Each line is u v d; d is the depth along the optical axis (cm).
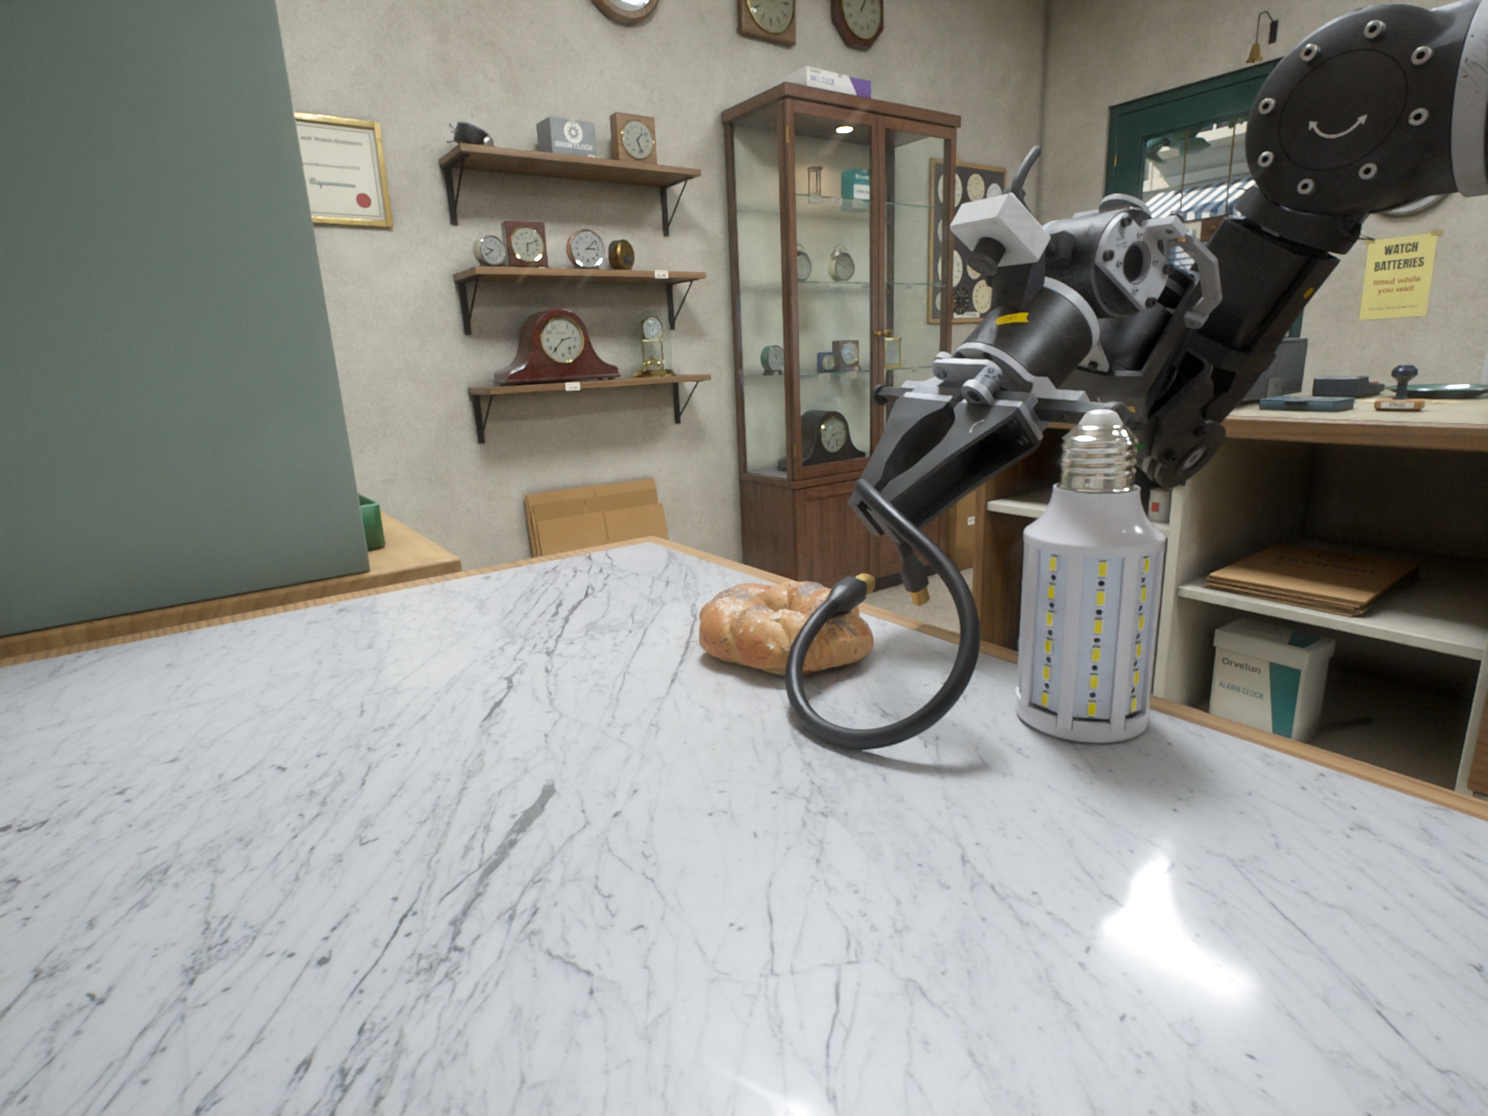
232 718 35.8
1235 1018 17.8
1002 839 24.6
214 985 20.2
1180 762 28.6
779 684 36.8
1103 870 23.0
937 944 20.5
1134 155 376.0
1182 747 29.6
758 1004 18.8
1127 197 43.1
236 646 45.3
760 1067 17.2
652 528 307.8
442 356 258.7
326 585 59.6
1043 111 406.1
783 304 292.7
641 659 40.6
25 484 49.0
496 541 280.5
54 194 47.4
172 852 25.9
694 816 26.6
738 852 24.6
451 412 263.5
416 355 254.0
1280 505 159.6
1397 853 23.1
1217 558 147.3
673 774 29.3
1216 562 147.3
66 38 46.5
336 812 27.8
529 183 264.7
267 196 53.5
